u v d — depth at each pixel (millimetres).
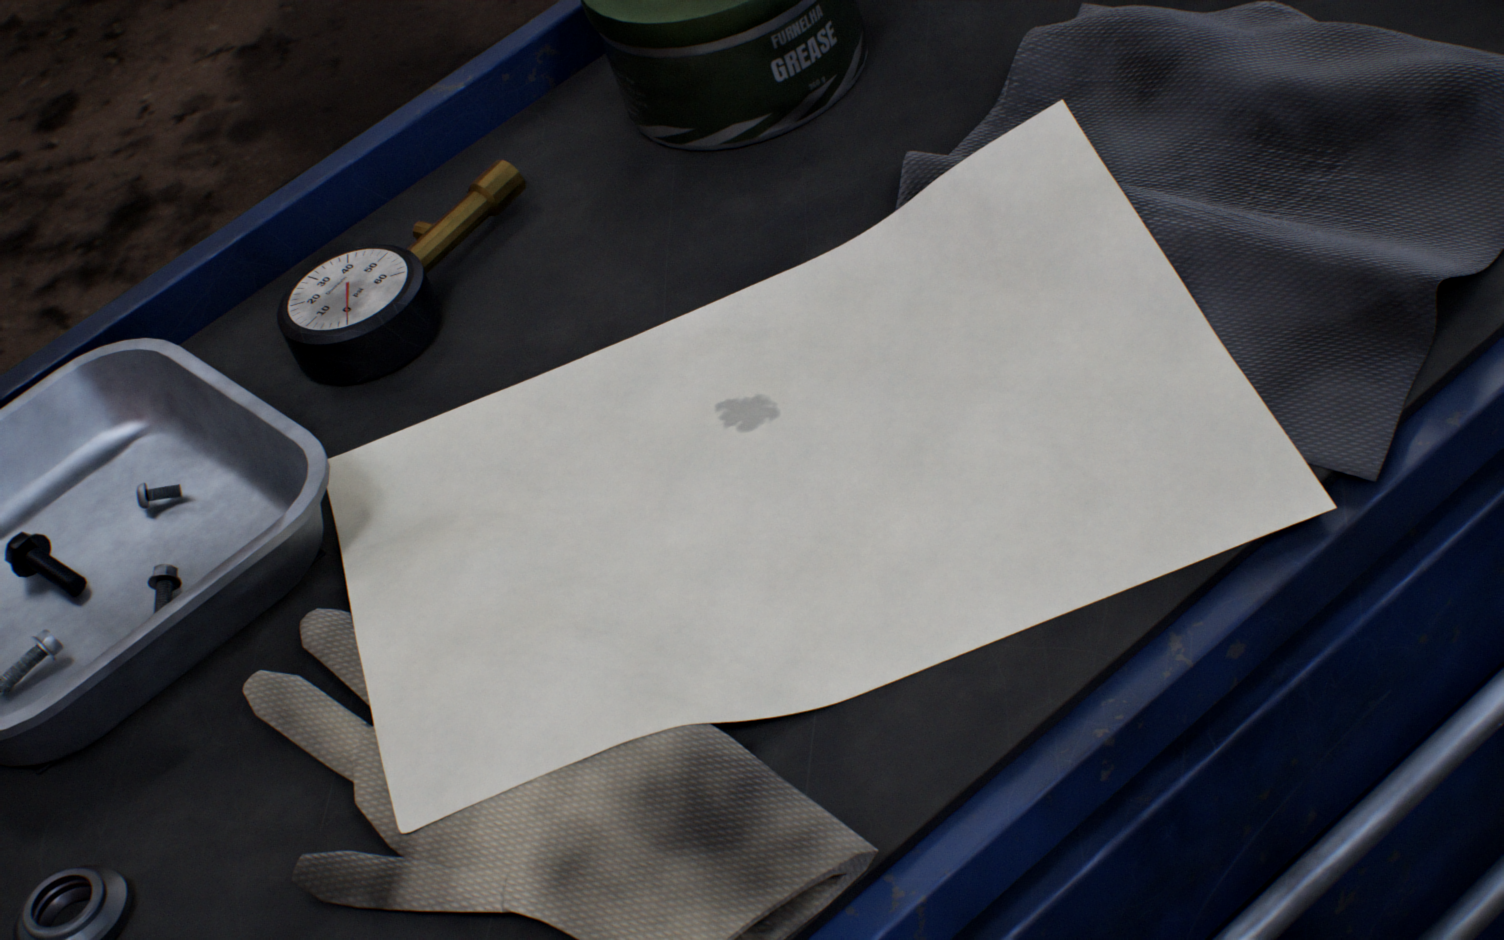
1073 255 895
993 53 1024
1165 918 799
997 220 918
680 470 887
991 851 741
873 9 1072
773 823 740
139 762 854
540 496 896
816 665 800
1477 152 883
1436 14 962
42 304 2769
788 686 796
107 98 3070
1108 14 985
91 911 793
